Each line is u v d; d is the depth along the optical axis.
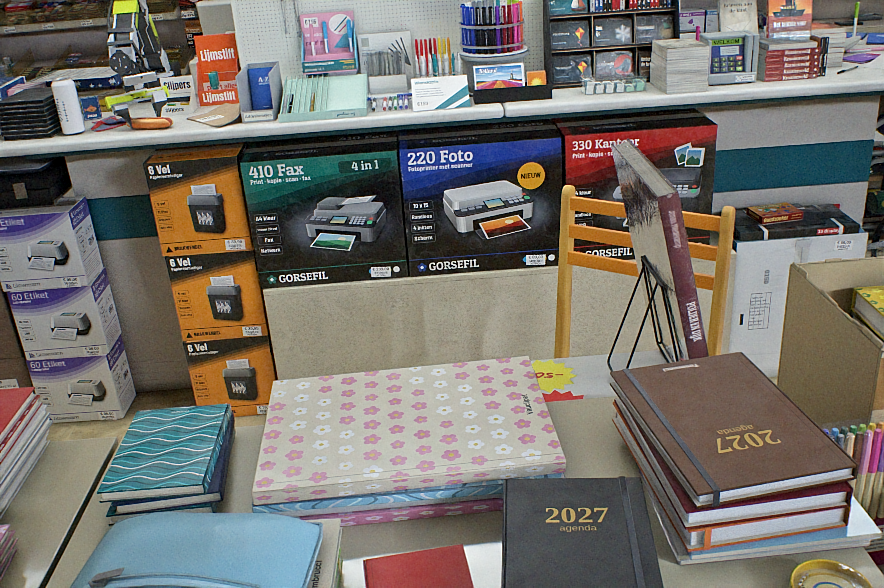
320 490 0.810
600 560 0.693
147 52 2.905
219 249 2.766
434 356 2.918
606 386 1.119
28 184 2.777
